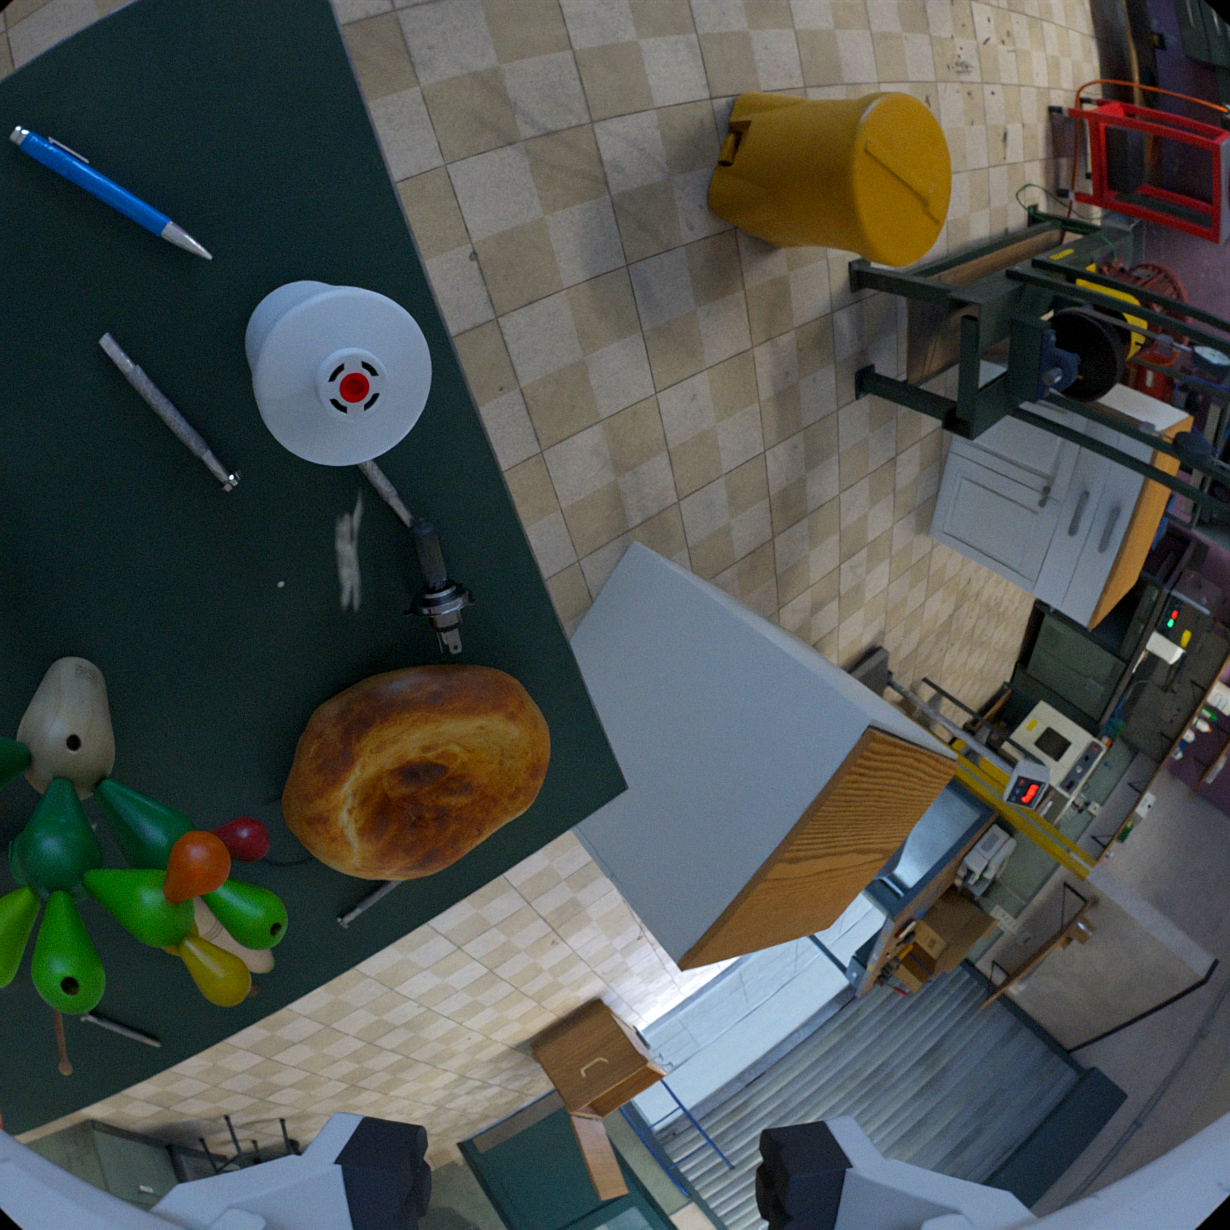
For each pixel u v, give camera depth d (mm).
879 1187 59
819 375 1689
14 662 285
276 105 235
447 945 2079
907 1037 3282
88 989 178
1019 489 2060
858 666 2630
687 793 1303
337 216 285
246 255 270
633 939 2884
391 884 548
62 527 276
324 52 230
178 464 302
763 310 1472
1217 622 3104
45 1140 1380
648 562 1559
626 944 2873
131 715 348
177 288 258
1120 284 1205
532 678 529
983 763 3986
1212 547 2957
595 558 1580
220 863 211
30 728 247
